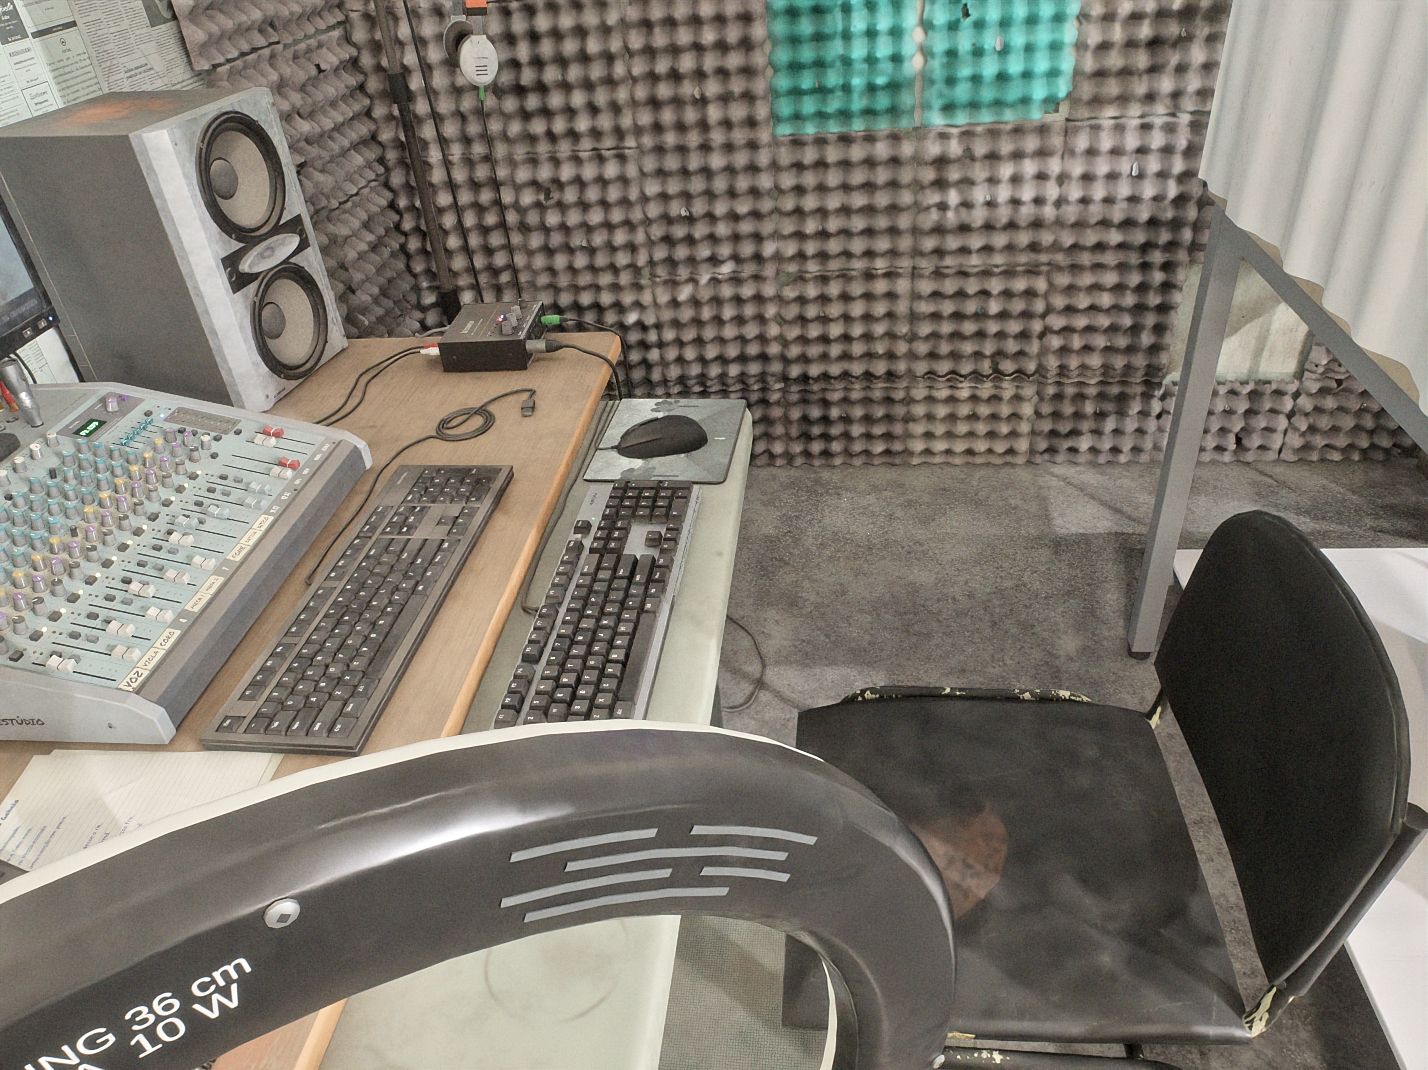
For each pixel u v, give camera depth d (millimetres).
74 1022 135
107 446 1112
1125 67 2015
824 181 2191
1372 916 1221
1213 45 1980
